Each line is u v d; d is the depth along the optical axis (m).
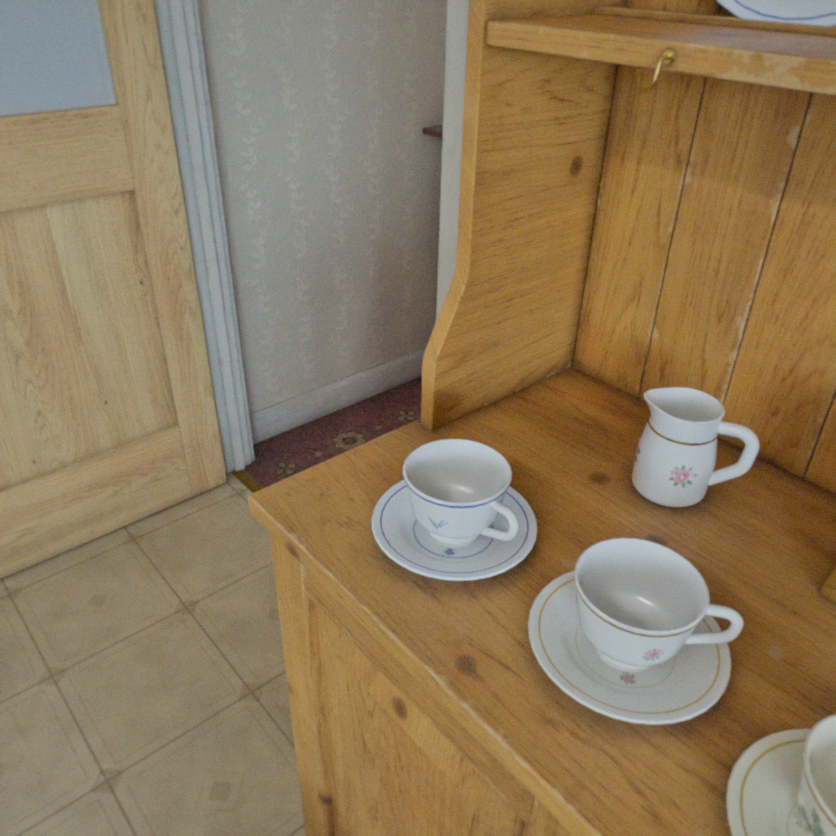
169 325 1.773
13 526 1.730
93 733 1.438
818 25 0.535
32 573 1.795
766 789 0.435
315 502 0.668
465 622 0.553
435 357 0.724
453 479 0.646
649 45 0.493
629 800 0.440
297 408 2.327
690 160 0.687
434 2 2.043
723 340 0.725
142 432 1.865
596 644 0.495
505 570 0.577
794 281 0.652
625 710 0.473
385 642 0.553
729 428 0.632
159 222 1.649
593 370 0.866
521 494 0.683
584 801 0.439
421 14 2.032
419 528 0.633
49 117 1.421
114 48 1.443
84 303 1.631
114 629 1.655
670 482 0.651
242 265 1.999
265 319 2.123
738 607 0.571
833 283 0.628
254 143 1.872
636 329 0.799
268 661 1.590
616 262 0.789
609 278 0.804
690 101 0.668
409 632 0.544
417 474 0.624
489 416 0.795
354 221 2.182
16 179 1.429
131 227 1.627
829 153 0.596
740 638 0.546
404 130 2.161
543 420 0.791
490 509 0.578
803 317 0.657
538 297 0.790
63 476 1.760
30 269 1.528
